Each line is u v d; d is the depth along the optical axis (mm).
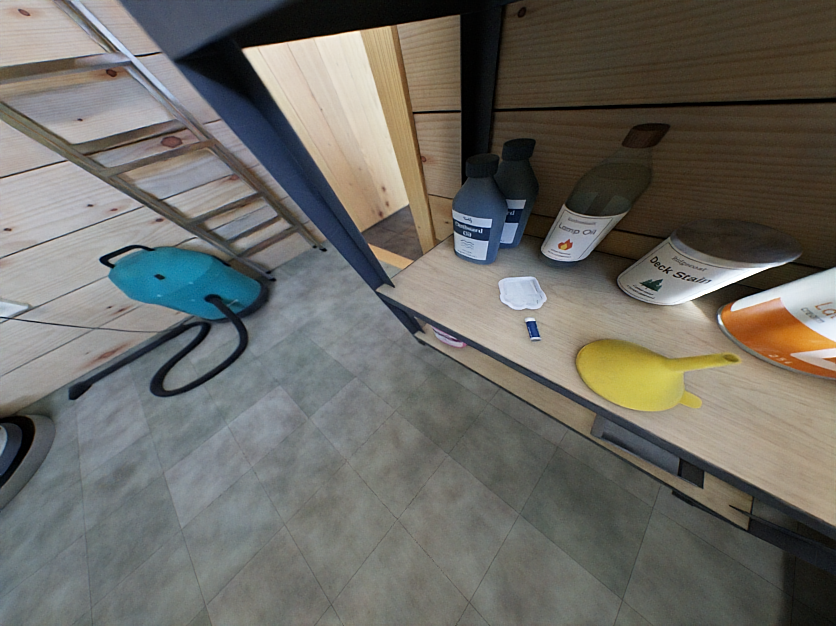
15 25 509
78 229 749
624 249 385
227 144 866
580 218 288
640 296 323
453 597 453
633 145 217
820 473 194
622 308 325
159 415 806
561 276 381
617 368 239
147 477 678
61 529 623
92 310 880
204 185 890
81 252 773
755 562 430
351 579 488
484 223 322
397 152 469
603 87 241
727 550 444
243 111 163
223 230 1025
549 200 385
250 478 639
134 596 518
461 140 347
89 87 611
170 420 788
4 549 611
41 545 605
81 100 614
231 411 778
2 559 597
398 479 590
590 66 234
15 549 608
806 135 199
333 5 161
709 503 416
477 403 684
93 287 844
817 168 210
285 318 1036
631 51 212
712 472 219
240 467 661
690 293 281
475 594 452
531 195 326
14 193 627
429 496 559
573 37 224
